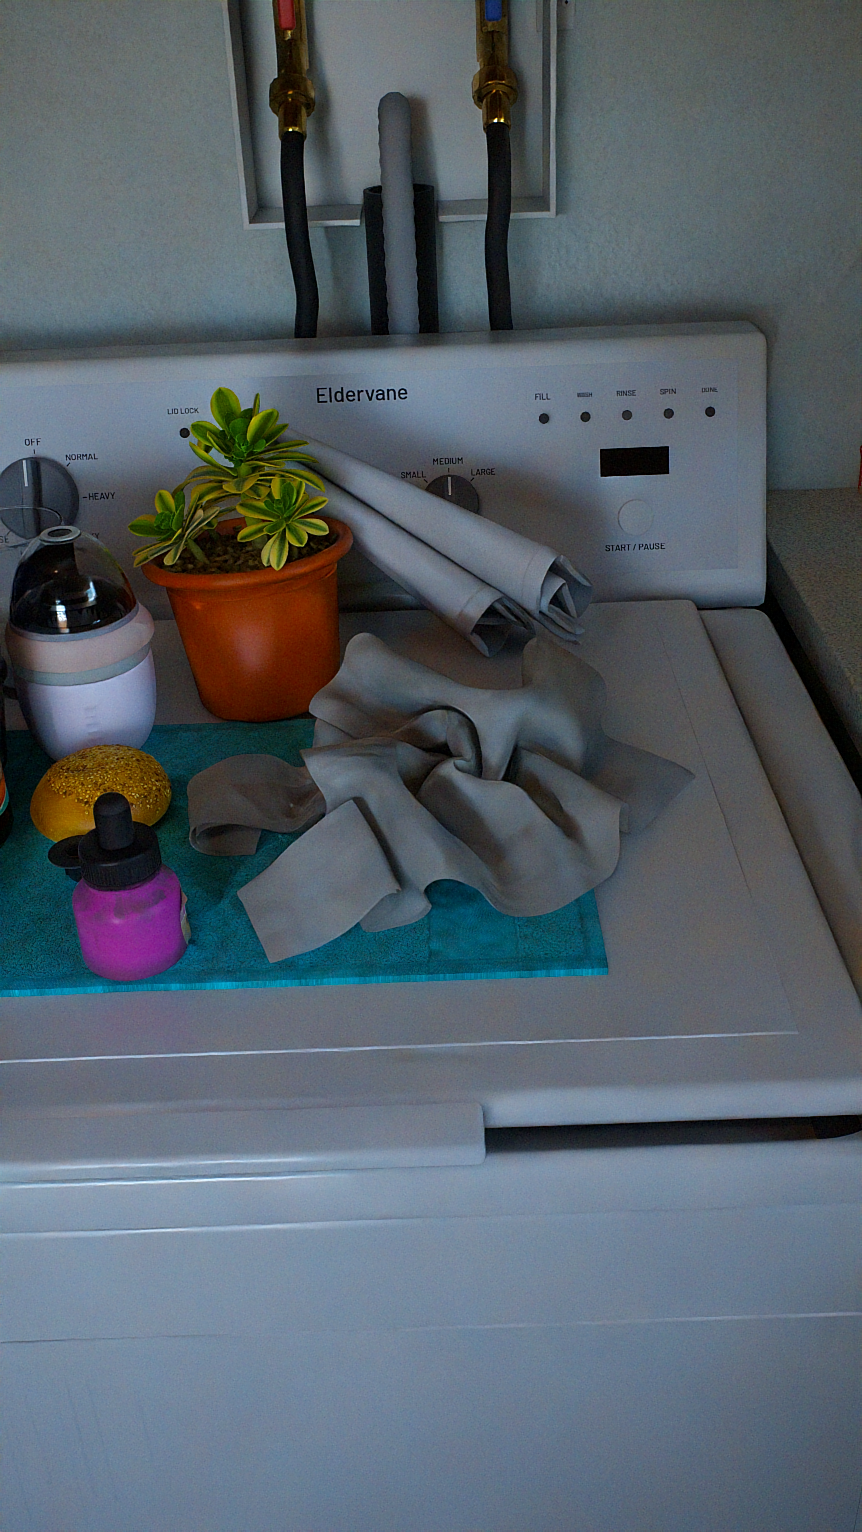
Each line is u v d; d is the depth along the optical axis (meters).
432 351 1.024
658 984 0.655
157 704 0.913
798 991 0.649
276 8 1.046
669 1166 0.594
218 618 0.835
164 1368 0.654
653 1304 0.637
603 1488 0.704
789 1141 0.598
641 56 1.105
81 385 1.025
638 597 1.057
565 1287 0.631
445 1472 0.696
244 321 1.202
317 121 1.120
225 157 1.138
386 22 1.086
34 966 0.676
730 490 1.037
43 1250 0.615
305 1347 0.647
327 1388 0.662
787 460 1.269
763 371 1.026
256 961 0.674
